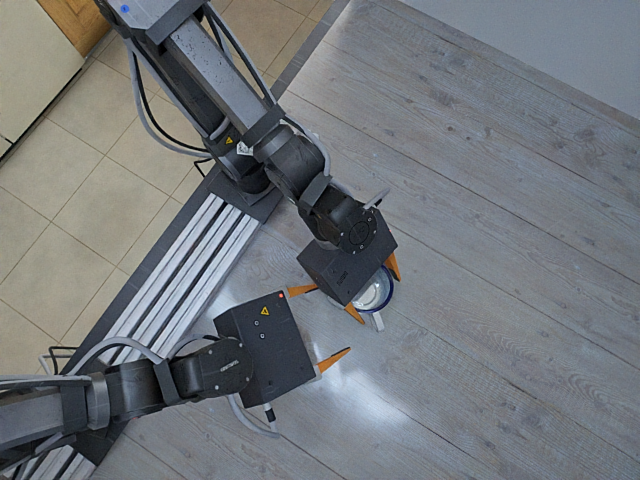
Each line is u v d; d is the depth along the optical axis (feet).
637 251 2.725
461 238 2.764
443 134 2.959
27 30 4.693
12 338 4.958
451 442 2.451
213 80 1.642
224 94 1.659
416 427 2.475
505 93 3.035
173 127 5.642
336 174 2.893
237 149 2.278
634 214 2.789
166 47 1.654
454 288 2.681
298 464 2.433
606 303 2.643
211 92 1.657
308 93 3.059
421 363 2.567
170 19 1.560
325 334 2.618
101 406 1.500
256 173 2.469
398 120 2.992
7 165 5.533
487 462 2.420
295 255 2.750
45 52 5.000
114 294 5.077
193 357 1.570
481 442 2.448
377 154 2.927
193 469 2.433
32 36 4.772
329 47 3.155
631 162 2.885
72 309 5.037
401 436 2.463
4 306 5.056
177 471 2.431
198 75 1.634
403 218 2.805
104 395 1.514
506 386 2.526
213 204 2.762
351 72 3.098
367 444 2.455
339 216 1.702
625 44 2.582
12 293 5.096
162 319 2.558
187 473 2.428
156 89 5.794
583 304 2.643
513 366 2.554
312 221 1.917
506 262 2.719
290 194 1.778
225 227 2.702
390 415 2.494
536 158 2.902
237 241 2.695
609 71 2.782
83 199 5.395
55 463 2.364
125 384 1.575
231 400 1.727
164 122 5.663
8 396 1.876
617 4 2.424
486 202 2.825
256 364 1.870
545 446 2.437
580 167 2.881
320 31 3.204
